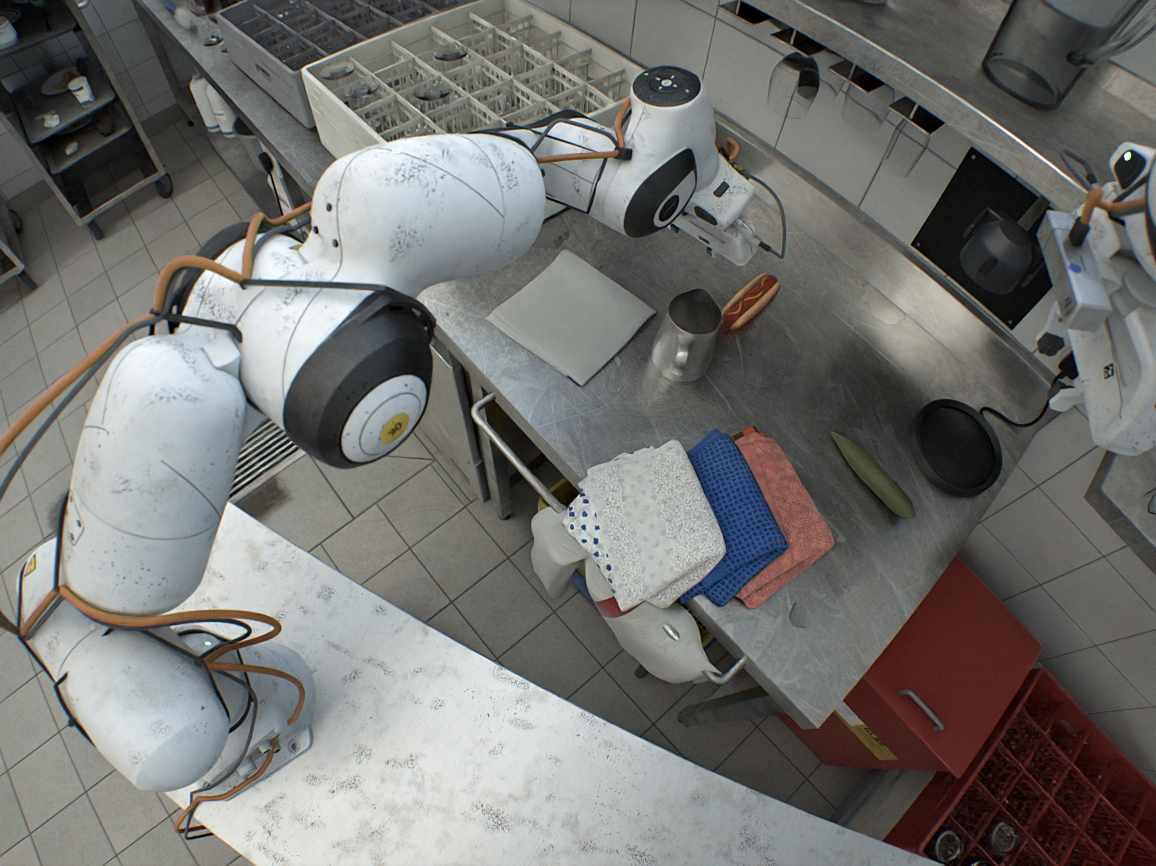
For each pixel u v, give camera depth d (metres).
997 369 0.959
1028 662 1.046
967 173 0.824
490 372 0.958
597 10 1.208
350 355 0.350
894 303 1.069
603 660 1.620
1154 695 1.005
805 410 0.953
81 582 0.350
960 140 0.804
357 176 0.361
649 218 0.617
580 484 0.866
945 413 0.946
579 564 0.975
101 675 0.387
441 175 0.387
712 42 1.049
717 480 0.822
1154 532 0.605
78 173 2.230
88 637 0.400
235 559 0.821
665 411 0.940
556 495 1.500
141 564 0.351
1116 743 1.155
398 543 1.743
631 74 1.083
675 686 1.594
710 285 1.062
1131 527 0.616
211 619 0.433
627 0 1.129
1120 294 0.329
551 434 0.913
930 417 0.940
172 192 2.405
